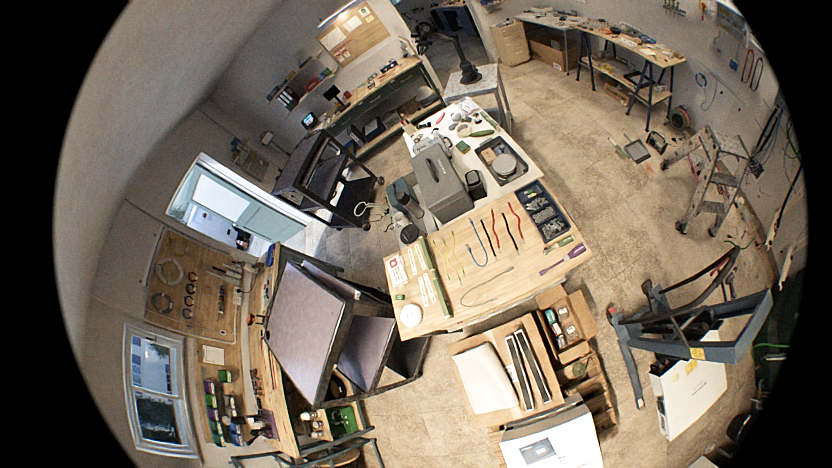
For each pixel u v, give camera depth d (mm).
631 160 1326
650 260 1023
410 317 883
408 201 1316
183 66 516
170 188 1034
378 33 1982
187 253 1106
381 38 2054
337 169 2022
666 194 1067
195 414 489
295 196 2946
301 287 948
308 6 1352
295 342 825
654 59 699
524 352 884
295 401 1293
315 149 1711
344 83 2449
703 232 771
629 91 1464
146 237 701
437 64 3592
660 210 1072
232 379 998
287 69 1944
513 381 885
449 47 3838
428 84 2752
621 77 1275
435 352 1536
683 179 982
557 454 484
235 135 2066
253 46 1438
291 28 1505
